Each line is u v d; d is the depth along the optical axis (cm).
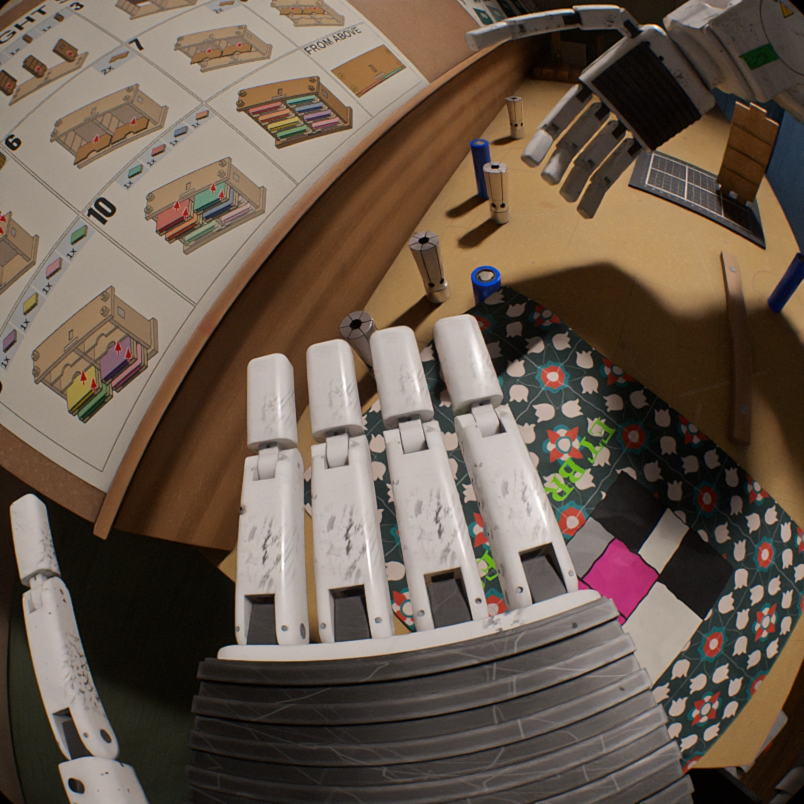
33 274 10.2
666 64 11.4
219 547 22.5
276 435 9.4
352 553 7.2
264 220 18.4
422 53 25.0
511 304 21.3
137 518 15.8
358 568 7.0
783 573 12.2
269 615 6.6
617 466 19.6
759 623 11.5
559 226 29.3
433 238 23.6
